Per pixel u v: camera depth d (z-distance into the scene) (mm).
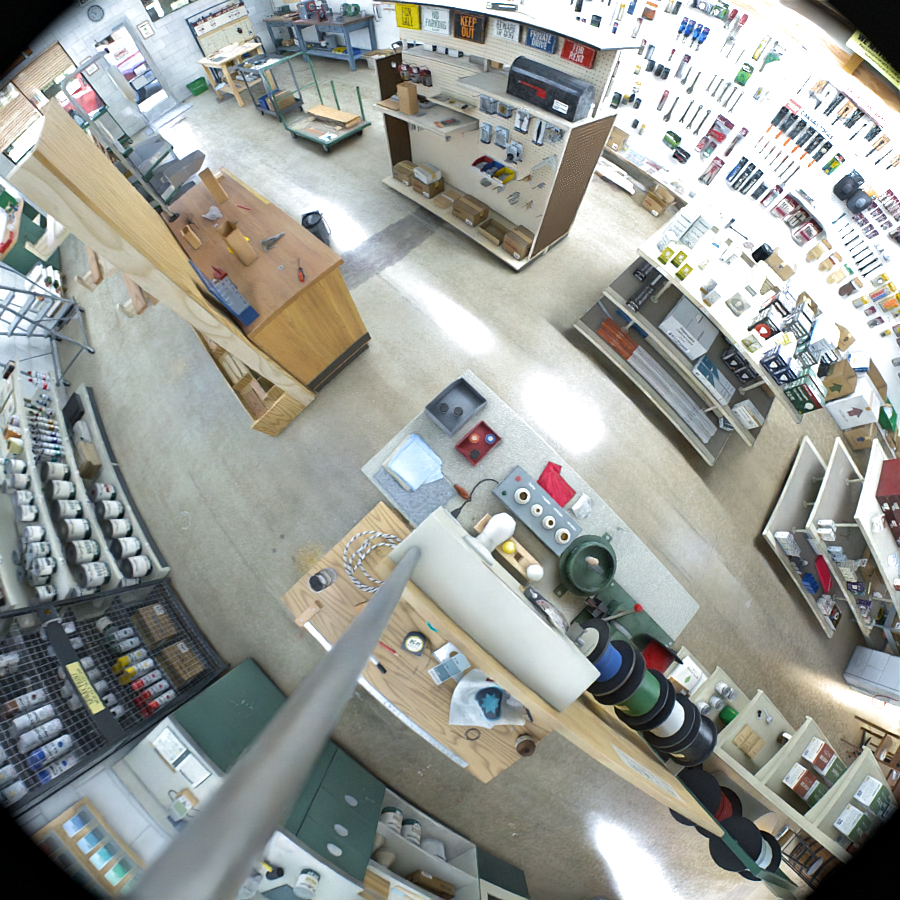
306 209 2556
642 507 2005
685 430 1964
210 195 1512
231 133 3030
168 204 2102
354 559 1087
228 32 2863
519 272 2377
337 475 2042
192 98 3586
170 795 785
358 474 2045
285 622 1834
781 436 2119
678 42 1319
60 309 2136
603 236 2495
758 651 1739
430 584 496
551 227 2051
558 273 2383
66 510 1322
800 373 1221
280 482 2028
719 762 1525
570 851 1394
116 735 746
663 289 1660
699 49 1245
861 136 818
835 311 1958
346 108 3037
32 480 1148
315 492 2018
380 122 2915
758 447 2096
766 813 902
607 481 2042
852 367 1913
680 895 1105
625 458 2075
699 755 518
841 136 948
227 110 3258
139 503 1972
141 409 2136
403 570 340
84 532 1374
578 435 2106
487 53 1184
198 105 3444
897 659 1151
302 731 77
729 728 974
